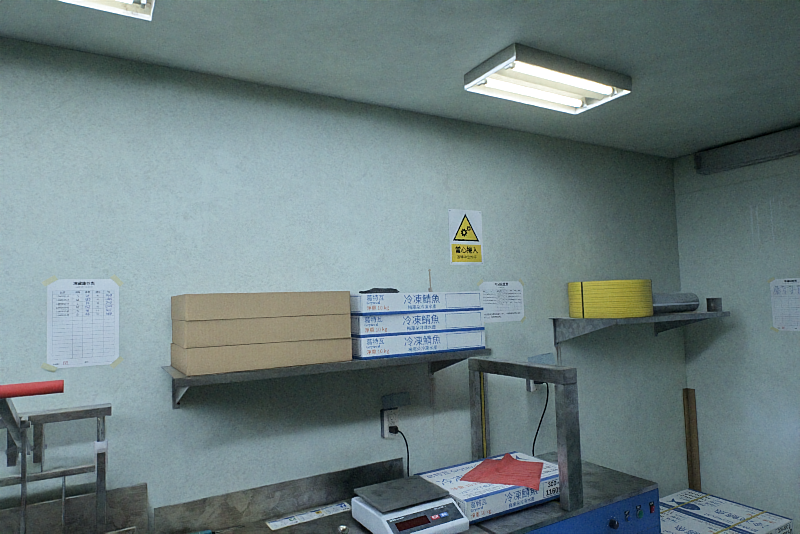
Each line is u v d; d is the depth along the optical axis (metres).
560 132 2.920
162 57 1.902
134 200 1.894
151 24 1.679
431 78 2.155
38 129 1.762
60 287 1.761
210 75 2.060
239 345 1.676
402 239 2.455
